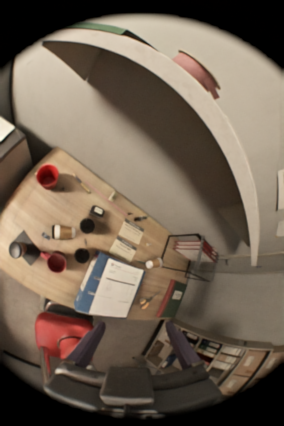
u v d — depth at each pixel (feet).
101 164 1.744
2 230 0.866
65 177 1.620
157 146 1.156
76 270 1.509
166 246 2.665
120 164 1.612
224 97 0.422
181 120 0.796
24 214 1.151
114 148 1.378
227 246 2.427
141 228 2.367
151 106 0.765
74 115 0.994
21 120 0.995
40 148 1.777
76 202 1.696
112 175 1.903
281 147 0.394
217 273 5.525
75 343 0.800
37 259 1.177
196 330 3.635
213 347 2.175
